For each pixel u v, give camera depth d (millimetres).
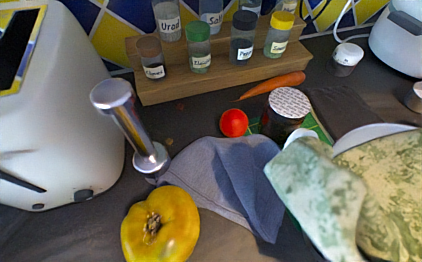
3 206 298
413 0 399
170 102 423
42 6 263
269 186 301
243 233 283
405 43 427
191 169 311
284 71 469
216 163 324
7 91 174
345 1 519
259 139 342
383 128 208
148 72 362
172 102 423
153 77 371
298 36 476
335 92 425
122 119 189
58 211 296
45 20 245
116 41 415
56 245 271
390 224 178
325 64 505
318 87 456
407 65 443
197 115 404
